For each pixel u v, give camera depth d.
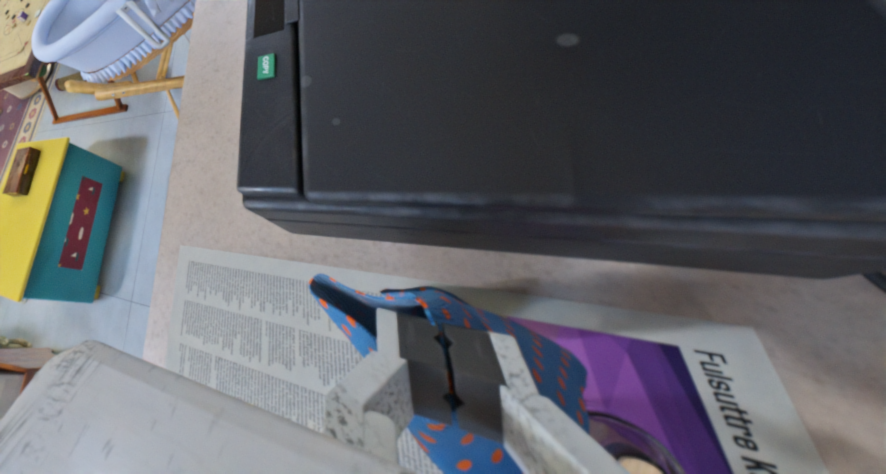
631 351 0.226
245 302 0.381
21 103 2.694
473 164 0.203
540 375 0.135
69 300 1.281
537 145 0.191
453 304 0.122
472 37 0.234
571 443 0.067
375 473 0.063
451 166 0.209
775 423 0.190
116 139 1.800
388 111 0.245
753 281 0.212
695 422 0.203
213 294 0.406
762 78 0.156
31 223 1.257
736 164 0.150
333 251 0.353
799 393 0.190
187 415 0.079
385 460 0.065
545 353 0.153
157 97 1.756
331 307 0.143
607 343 0.233
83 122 2.058
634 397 0.218
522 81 0.207
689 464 0.199
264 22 0.361
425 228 0.254
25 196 1.361
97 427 0.081
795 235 0.149
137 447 0.075
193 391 0.084
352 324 0.132
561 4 0.213
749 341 0.204
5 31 1.791
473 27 0.237
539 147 0.190
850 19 0.150
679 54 0.175
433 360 0.087
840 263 0.167
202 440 0.074
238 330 0.372
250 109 0.321
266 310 0.365
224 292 0.399
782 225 0.149
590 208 0.172
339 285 0.150
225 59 0.570
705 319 0.216
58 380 0.094
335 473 0.064
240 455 0.070
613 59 0.188
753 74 0.158
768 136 0.148
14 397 1.160
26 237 1.236
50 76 2.603
